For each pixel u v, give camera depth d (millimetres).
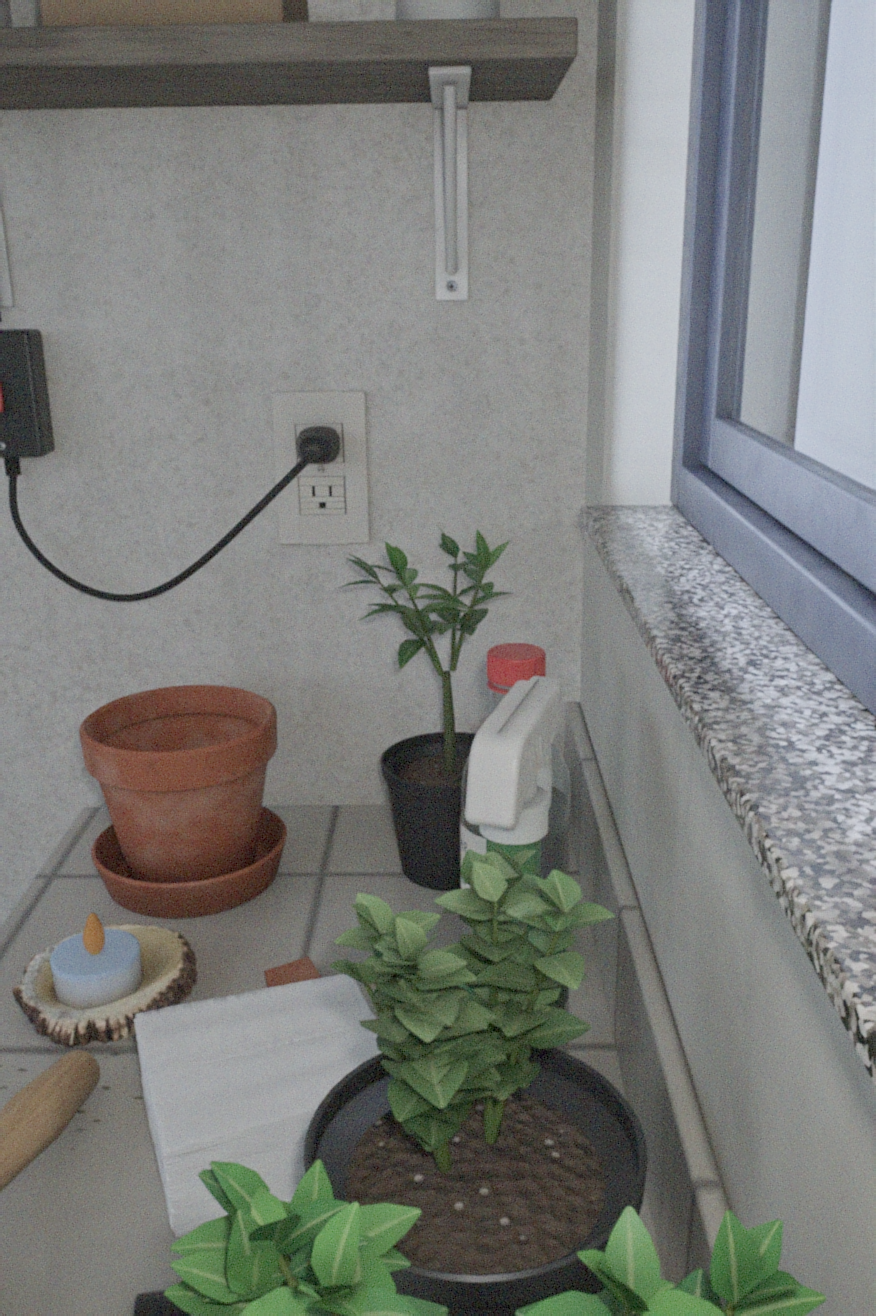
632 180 712
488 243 819
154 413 859
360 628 911
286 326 838
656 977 564
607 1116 457
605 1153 443
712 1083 456
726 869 429
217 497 879
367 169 804
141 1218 540
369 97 760
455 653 806
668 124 702
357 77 682
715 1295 261
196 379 851
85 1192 556
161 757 744
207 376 850
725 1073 434
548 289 828
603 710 780
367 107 791
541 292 829
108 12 639
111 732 835
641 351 745
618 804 713
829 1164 313
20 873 985
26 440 837
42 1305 495
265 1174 534
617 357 746
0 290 828
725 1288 242
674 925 533
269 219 815
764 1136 379
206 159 803
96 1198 552
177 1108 537
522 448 865
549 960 414
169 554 894
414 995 390
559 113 791
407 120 794
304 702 932
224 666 923
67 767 952
